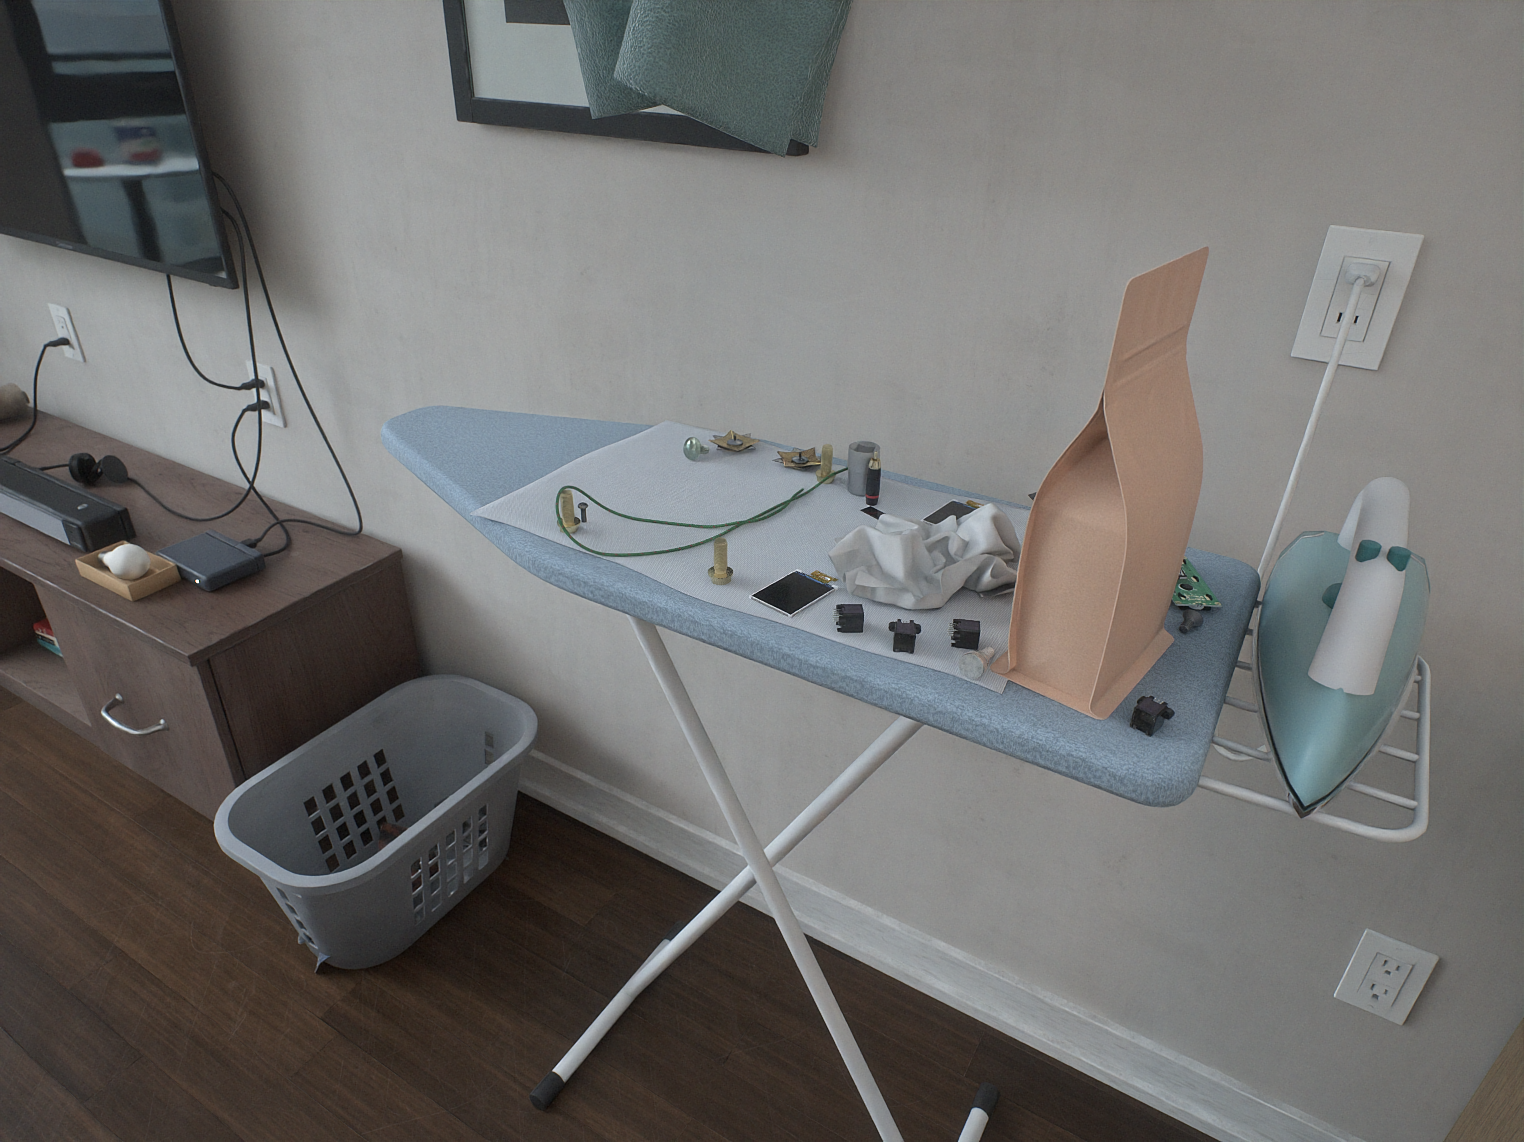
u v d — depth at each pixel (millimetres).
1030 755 649
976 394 1064
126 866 1662
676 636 1476
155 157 1500
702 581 797
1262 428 929
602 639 1570
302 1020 1420
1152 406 619
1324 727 601
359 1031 1407
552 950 1535
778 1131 1296
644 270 1224
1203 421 954
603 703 1639
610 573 807
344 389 1647
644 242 1206
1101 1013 1349
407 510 1699
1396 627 666
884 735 970
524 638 1678
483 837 1590
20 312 2135
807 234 1088
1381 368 858
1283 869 1112
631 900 1624
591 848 1722
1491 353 813
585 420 1101
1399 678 658
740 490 949
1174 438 638
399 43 1275
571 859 1699
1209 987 1235
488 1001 1454
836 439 1181
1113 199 913
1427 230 801
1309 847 1084
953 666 702
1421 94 767
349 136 1393
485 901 1615
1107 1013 1343
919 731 1306
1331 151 812
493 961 1515
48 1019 1412
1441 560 897
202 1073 1347
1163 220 898
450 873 1660
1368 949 1093
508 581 1634
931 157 983
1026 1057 1396
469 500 924
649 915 1598
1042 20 881
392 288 1480
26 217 1775
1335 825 604
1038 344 1006
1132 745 632
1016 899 1342
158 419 2017
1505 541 864
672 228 1177
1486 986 1045
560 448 1031
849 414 1157
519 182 1268
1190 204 881
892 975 1506
